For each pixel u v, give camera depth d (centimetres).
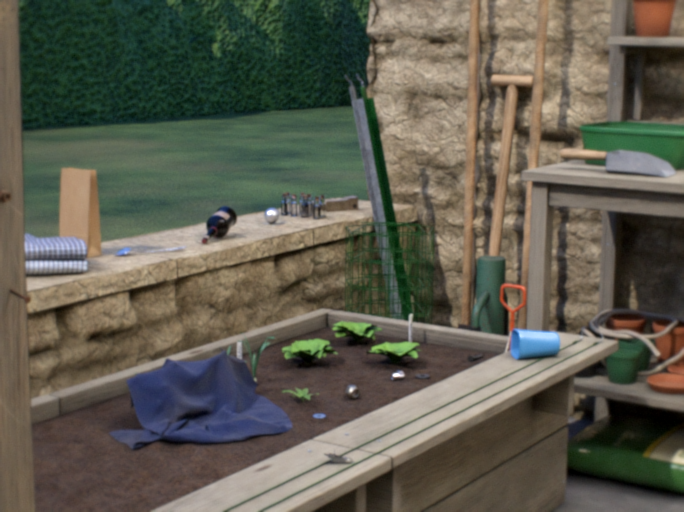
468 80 395.3
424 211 421.3
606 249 380.4
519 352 299.4
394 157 423.9
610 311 369.0
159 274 319.2
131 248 338.9
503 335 358.4
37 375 291.1
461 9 404.0
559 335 324.4
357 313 396.4
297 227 375.2
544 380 285.6
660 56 371.1
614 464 342.7
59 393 280.9
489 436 292.3
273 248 356.8
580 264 394.5
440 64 410.6
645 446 343.4
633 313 370.1
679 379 339.3
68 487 236.8
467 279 404.5
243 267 347.8
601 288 383.0
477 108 404.0
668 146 339.3
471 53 393.2
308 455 234.5
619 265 382.7
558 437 324.6
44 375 293.2
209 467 246.9
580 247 393.6
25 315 140.1
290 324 346.0
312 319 354.1
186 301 333.0
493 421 293.2
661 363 359.5
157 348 323.4
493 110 402.1
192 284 332.2
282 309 369.0
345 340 343.7
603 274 382.0
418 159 419.8
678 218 375.9
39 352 293.7
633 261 384.0
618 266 382.2
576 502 332.8
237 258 344.1
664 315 365.3
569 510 327.4
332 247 382.7
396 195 425.8
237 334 351.0
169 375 274.2
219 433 265.4
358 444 240.8
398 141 421.3
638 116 372.3
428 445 244.9
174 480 239.4
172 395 269.7
